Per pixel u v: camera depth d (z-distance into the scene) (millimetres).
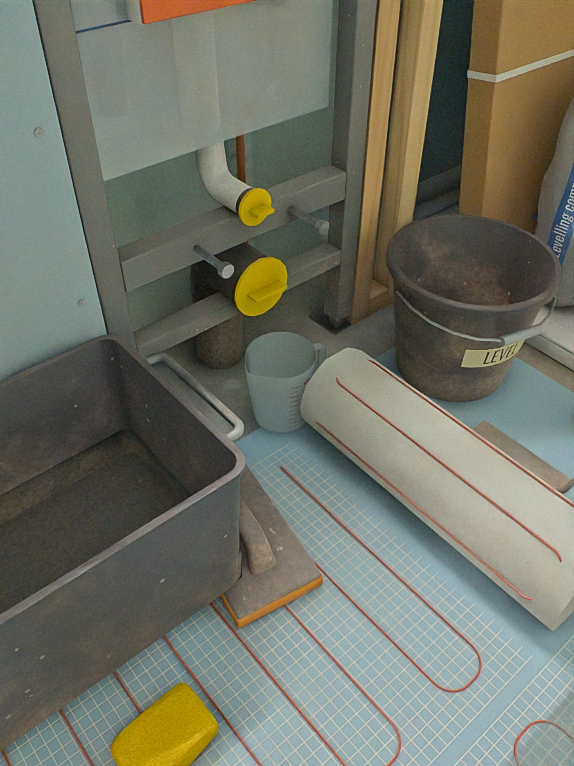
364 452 982
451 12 1329
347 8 929
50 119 710
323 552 960
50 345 870
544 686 817
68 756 757
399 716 792
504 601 902
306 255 1175
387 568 940
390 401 979
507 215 1335
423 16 1007
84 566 622
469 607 896
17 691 666
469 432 946
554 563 799
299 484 1045
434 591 913
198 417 766
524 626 875
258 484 1009
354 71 976
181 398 790
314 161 1308
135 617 739
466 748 765
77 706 799
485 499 862
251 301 1042
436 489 898
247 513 910
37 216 761
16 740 770
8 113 677
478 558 868
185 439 822
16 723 699
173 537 697
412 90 1086
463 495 877
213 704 799
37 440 886
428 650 852
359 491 1039
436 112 1471
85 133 757
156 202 1117
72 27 684
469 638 864
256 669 835
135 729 735
